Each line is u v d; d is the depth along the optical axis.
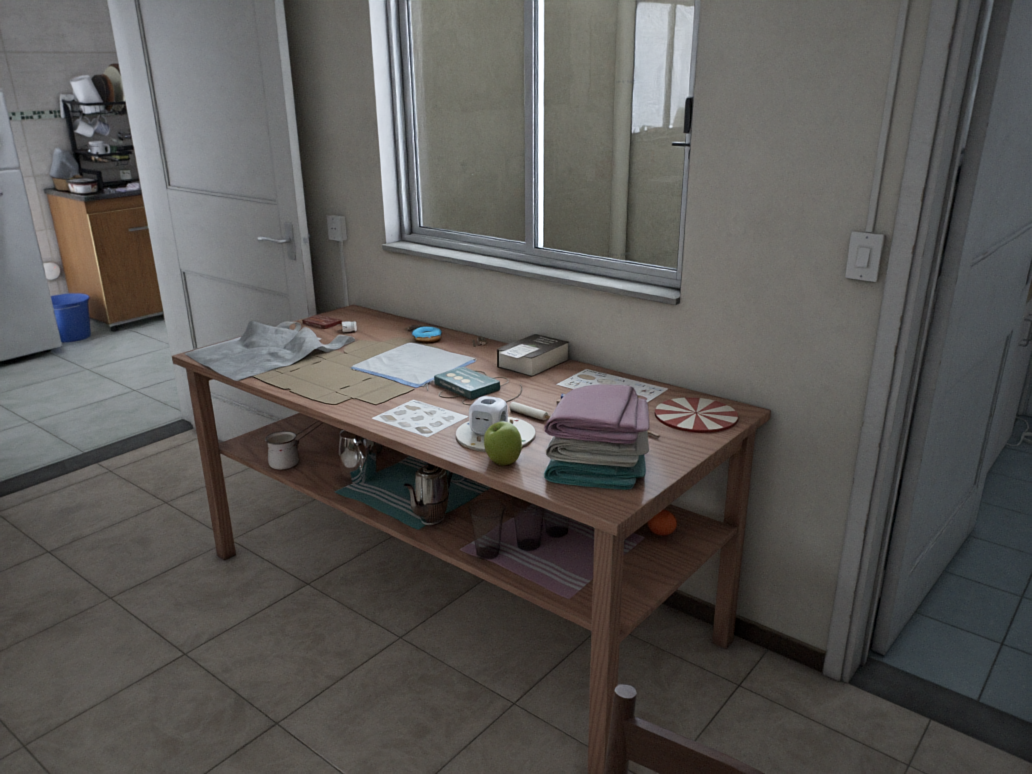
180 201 3.473
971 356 2.369
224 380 2.533
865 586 2.248
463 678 2.392
